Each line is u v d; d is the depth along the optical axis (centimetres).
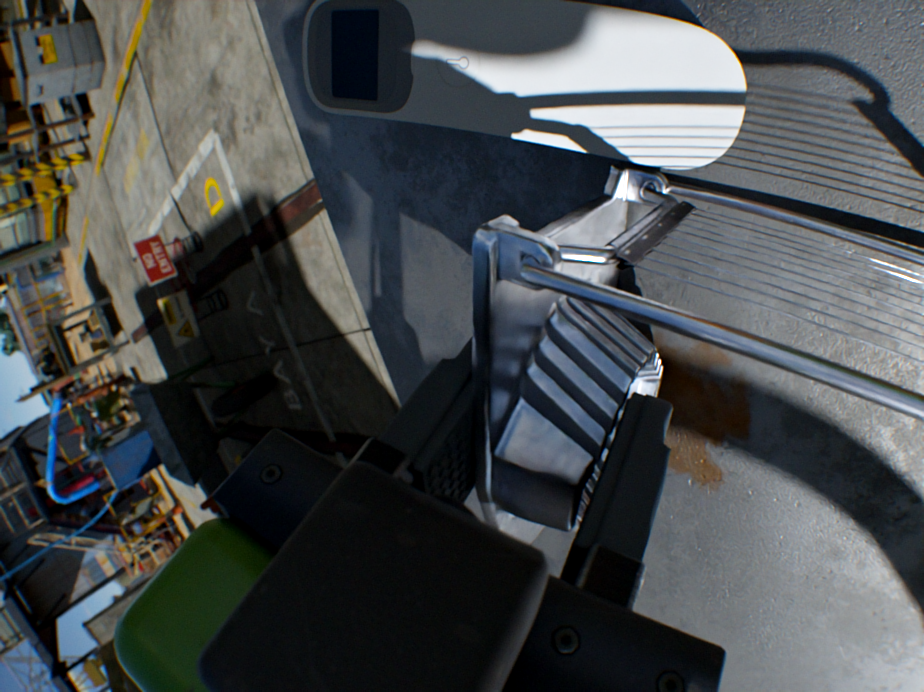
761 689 18.4
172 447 283.4
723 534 17.1
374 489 6.4
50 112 459.7
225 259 237.4
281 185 180.4
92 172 383.6
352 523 6.0
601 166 15.1
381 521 6.1
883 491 12.5
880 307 11.1
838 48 9.5
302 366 223.3
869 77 9.3
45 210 499.2
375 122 20.5
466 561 5.7
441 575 5.6
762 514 15.7
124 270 406.3
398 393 27.1
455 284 21.2
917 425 11.2
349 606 5.3
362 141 21.5
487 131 13.5
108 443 583.3
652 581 20.4
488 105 13.1
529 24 11.6
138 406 274.5
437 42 12.8
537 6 11.3
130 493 1491.1
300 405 241.2
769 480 15.1
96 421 1196.5
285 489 8.8
